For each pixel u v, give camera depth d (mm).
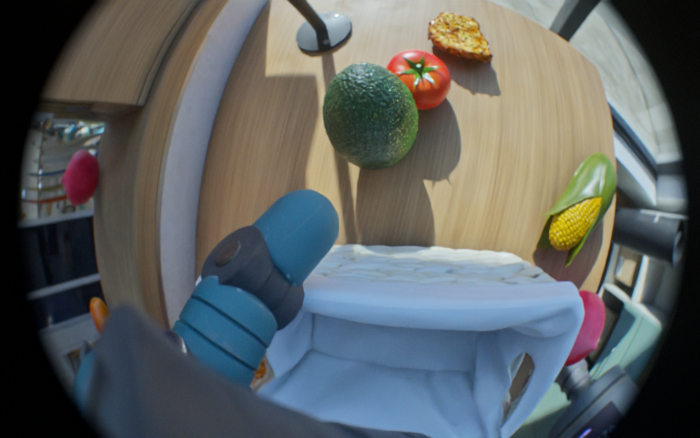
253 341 72
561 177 190
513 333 144
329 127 174
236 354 65
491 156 213
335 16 230
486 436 104
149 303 171
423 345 232
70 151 792
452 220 229
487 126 210
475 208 222
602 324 100
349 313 107
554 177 193
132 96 115
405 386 192
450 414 151
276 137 268
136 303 166
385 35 225
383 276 165
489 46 176
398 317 101
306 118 257
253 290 81
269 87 266
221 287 74
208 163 299
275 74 263
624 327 313
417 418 152
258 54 268
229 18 219
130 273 161
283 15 254
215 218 301
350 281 130
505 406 118
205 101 264
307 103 255
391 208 243
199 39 146
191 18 122
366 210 249
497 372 150
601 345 528
